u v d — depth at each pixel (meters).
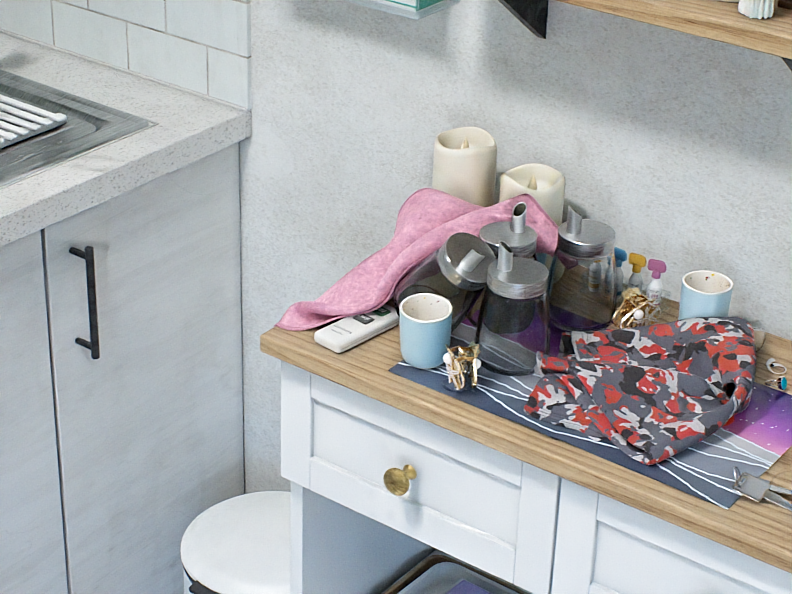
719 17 1.640
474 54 2.034
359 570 2.127
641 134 1.933
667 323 1.844
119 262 2.200
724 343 1.765
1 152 2.144
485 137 1.987
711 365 1.759
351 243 2.270
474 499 1.782
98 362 2.226
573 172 2.009
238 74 2.272
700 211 1.922
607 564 1.702
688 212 1.932
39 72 2.391
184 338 2.358
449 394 1.751
